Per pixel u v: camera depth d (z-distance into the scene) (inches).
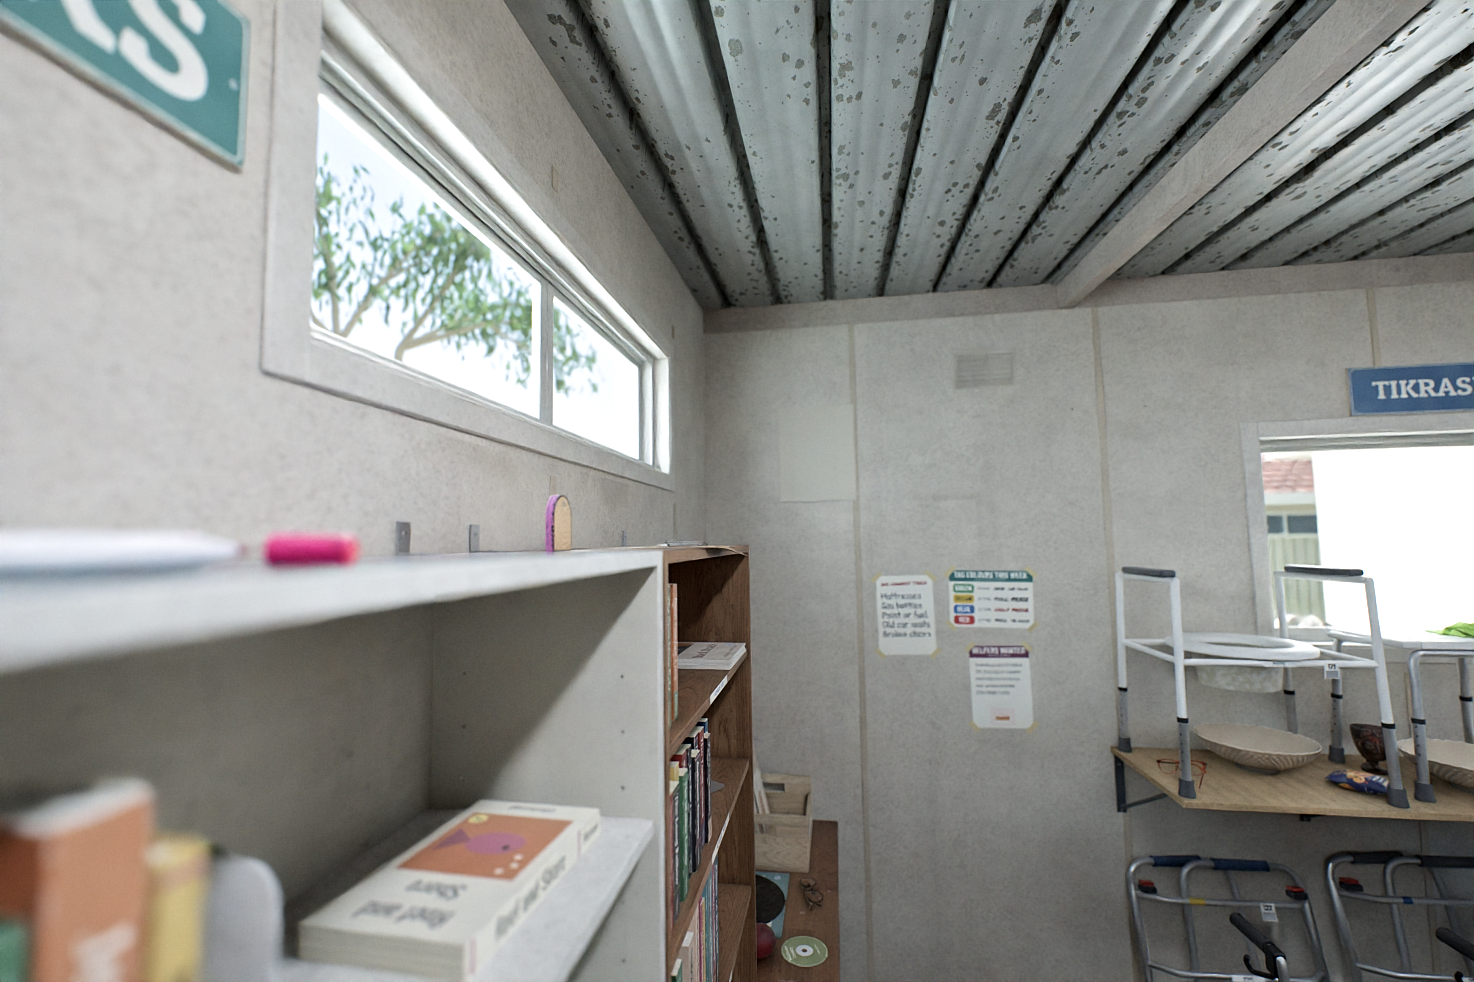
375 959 18.73
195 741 19.34
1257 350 88.49
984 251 81.24
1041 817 88.52
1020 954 87.65
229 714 20.44
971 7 41.72
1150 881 81.92
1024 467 92.36
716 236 75.17
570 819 26.24
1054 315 93.27
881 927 90.84
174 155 19.60
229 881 12.38
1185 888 82.12
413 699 29.31
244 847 20.82
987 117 53.47
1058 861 87.75
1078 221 73.43
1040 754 89.14
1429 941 80.16
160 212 19.14
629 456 68.35
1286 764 73.55
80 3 16.90
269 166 22.95
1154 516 89.05
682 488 84.68
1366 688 83.33
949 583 92.79
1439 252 84.98
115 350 17.82
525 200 42.29
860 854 92.05
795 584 96.49
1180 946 84.59
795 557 96.80
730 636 60.07
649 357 77.05
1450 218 74.75
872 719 93.19
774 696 95.75
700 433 97.39
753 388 99.86
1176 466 89.07
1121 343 91.47
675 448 81.51
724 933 51.07
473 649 30.57
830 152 60.83
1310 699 84.28
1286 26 44.57
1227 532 87.39
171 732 18.65
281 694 22.37
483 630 30.56
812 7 41.62
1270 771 76.46
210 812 19.74
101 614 7.05
